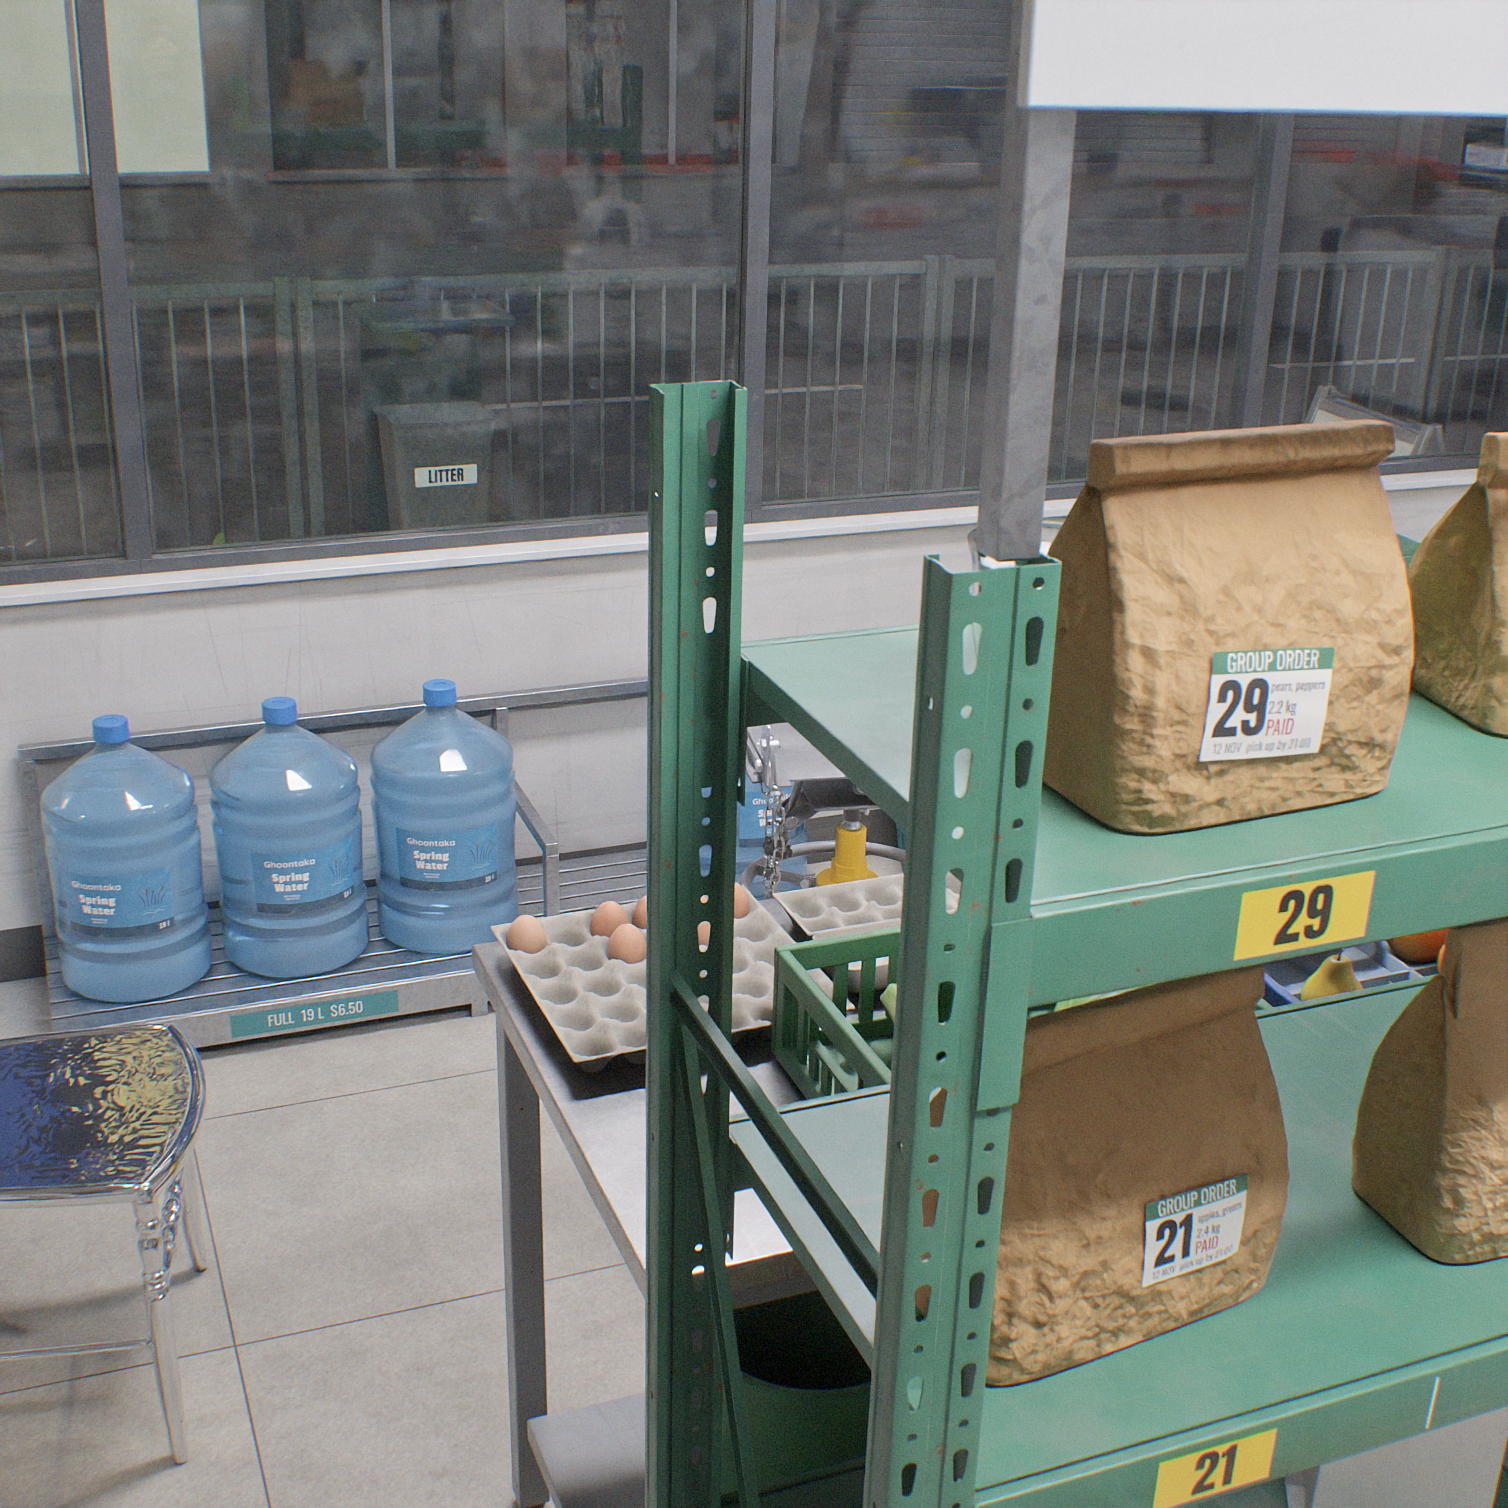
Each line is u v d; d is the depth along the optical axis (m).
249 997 3.368
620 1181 1.705
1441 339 6.659
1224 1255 1.274
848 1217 1.153
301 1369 2.620
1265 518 1.072
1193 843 1.065
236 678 3.542
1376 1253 1.368
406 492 5.126
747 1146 1.477
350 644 3.601
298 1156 3.094
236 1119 3.187
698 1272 1.589
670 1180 1.521
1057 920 0.985
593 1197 1.721
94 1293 2.754
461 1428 2.524
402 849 3.460
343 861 3.406
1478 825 1.099
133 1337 2.668
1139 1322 1.256
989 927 0.971
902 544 3.963
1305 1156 1.482
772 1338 2.225
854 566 3.940
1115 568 1.038
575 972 1.994
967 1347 1.077
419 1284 2.801
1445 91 0.883
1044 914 0.981
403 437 5.058
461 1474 2.445
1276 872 1.033
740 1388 1.439
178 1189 2.594
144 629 3.444
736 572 1.310
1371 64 0.863
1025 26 0.802
